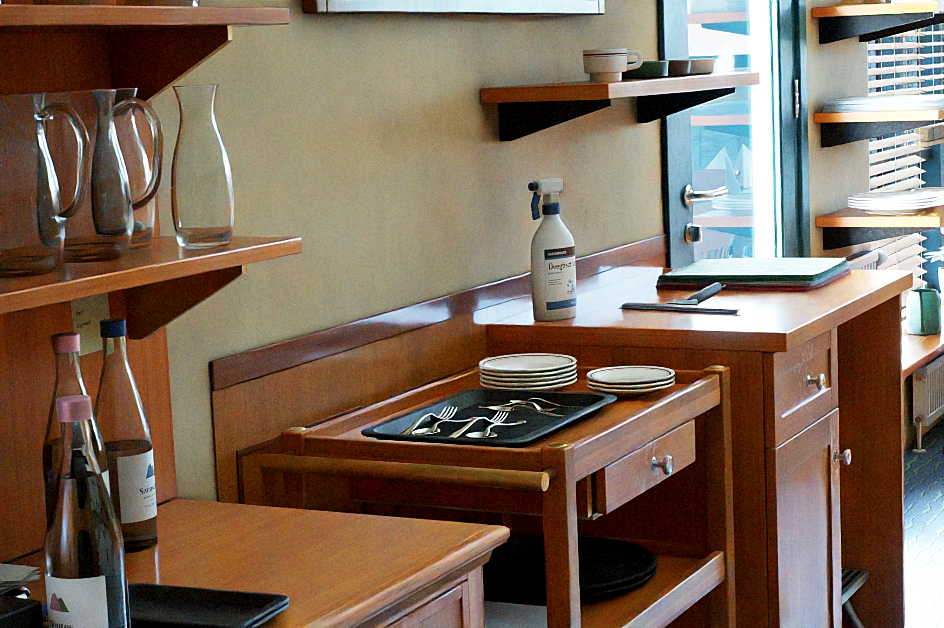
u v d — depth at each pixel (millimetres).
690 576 3069
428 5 3210
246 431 2784
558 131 3772
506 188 3564
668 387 3193
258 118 2801
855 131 5367
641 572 3059
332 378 3002
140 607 2044
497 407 3015
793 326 3291
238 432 2766
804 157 5222
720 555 3196
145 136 2530
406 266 3220
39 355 2345
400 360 3201
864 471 4111
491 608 2955
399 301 3200
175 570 2229
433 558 2237
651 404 2927
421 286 3270
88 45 2418
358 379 3075
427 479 2615
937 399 6498
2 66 2273
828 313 3452
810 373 3464
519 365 3246
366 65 3083
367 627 2109
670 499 3370
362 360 3086
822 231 5450
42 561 2297
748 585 3324
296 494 2800
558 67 3766
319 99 2954
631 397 3115
